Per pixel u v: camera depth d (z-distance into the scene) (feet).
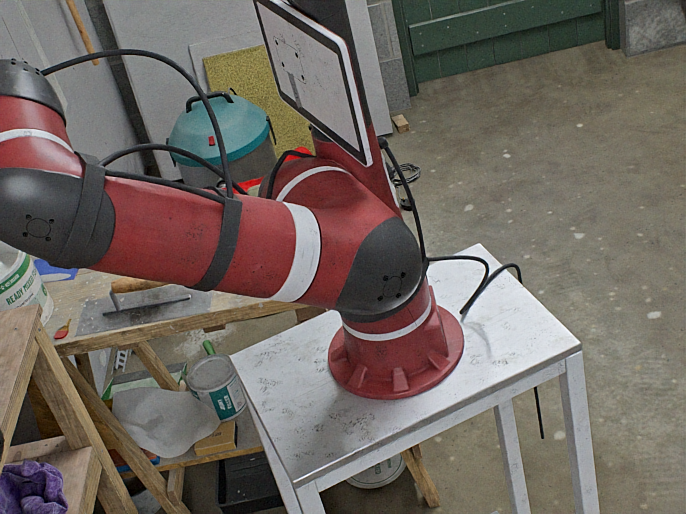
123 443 7.364
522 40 13.162
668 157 10.929
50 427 7.166
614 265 9.735
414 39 12.992
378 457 4.617
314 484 4.532
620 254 9.843
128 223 3.114
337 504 8.168
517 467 6.473
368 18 11.857
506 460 6.440
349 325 4.723
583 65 12.888
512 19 12.908
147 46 11.969
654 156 10.999
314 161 4.151
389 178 4.436
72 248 3.076
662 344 8.788
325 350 5.113
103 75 12.083
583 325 9.178
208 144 10.637
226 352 9.968
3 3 9.413
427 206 11.196
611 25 12.814
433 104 12.961
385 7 12.195
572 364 4.817
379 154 4.302
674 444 7.931
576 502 5.487
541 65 13.131
